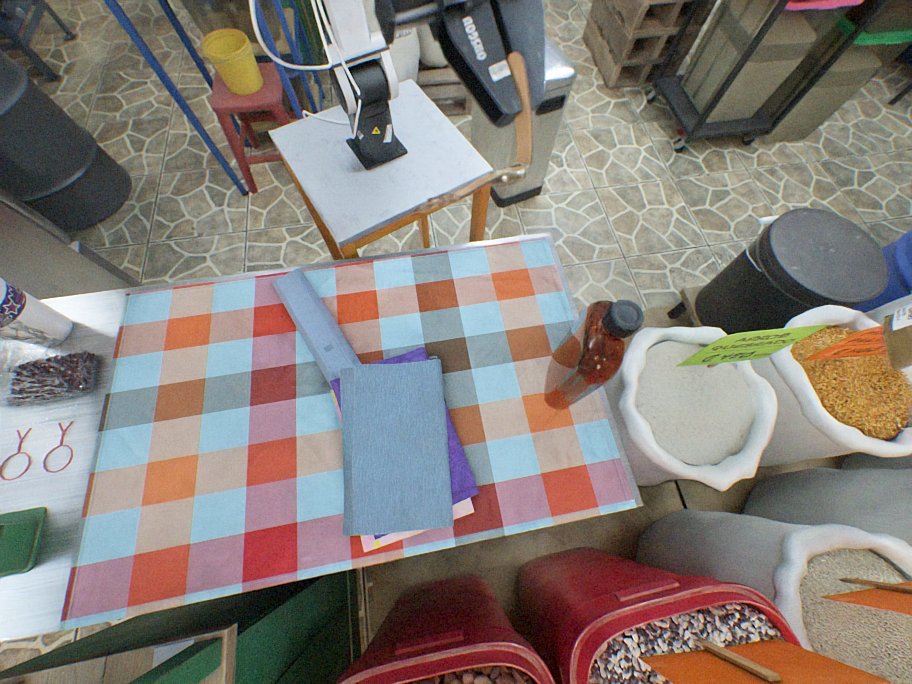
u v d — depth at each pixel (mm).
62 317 520
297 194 1858
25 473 454
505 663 509
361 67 558
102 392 497
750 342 681
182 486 452
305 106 1995
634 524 1194
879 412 769
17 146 1396
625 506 458
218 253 1705
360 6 505
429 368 492
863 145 2126
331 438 480
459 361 528
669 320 1495
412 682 514
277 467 464
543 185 1931
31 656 1114
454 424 492
